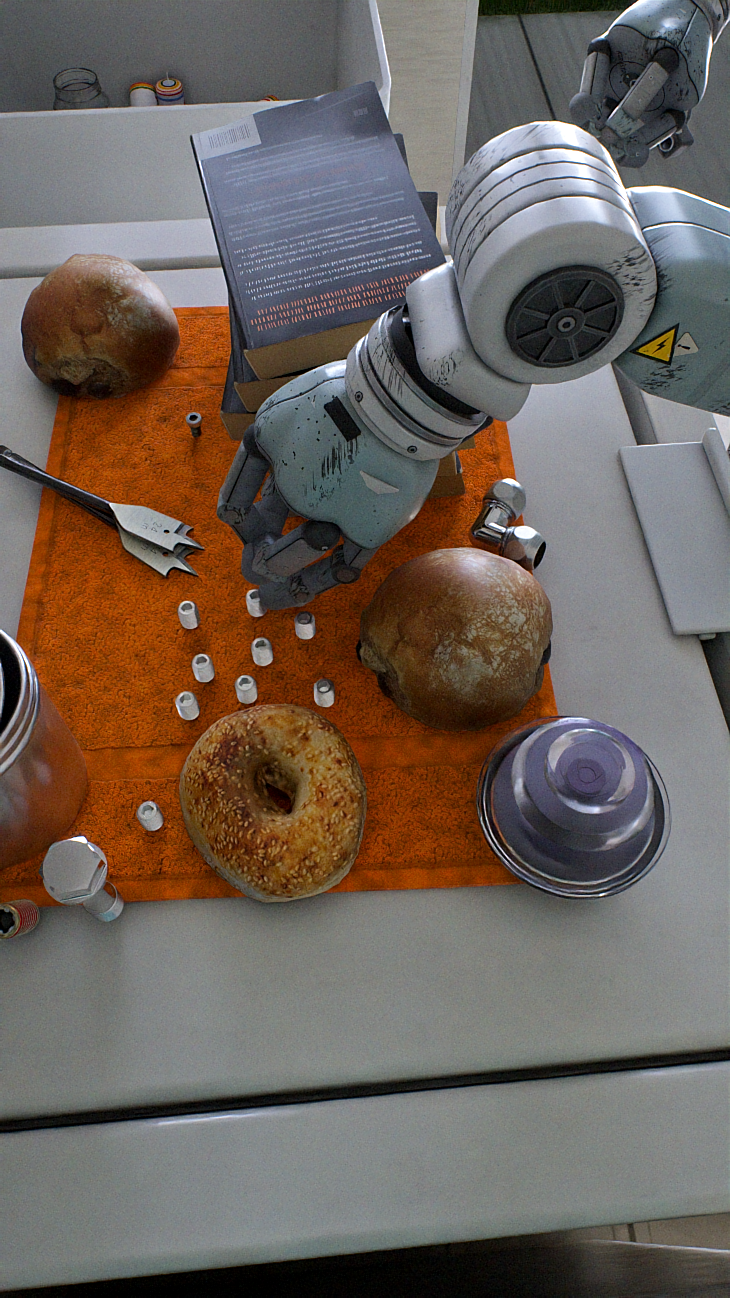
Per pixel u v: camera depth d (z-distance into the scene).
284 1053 0.412
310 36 1.368
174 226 0.715
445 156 1.600
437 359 0.350
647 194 0.348
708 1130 0.398
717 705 0.504
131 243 0.704
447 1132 0.397
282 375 0.473
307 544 0.411
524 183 0.317
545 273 0.311
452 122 1.551
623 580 0.545
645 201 0.346
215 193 0.510
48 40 1.341
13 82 1.338
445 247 0.706
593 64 0.634
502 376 0.354
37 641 0.516
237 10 1.332
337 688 0.502
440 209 0.728
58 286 0.579
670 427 0.609
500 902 0.447
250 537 0.455
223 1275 1.132
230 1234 0.378
